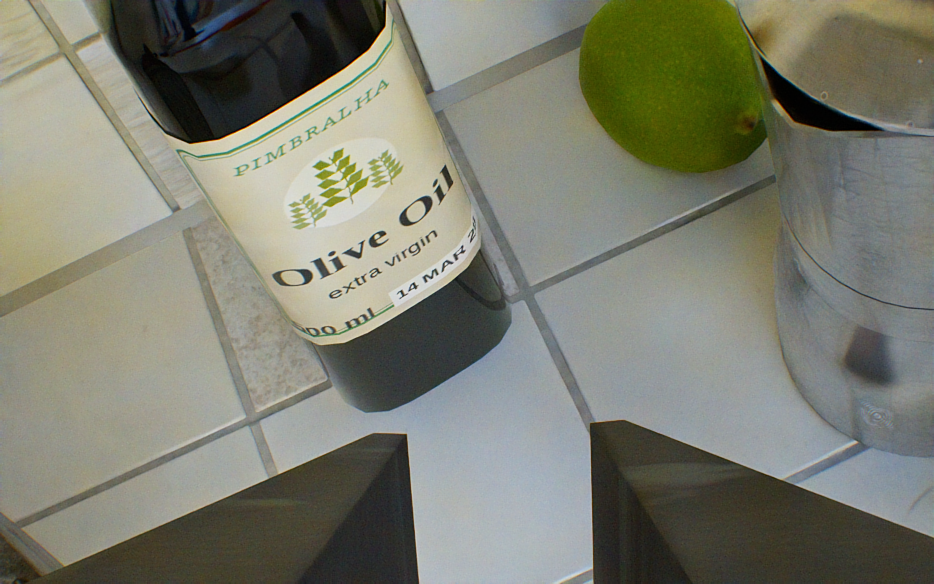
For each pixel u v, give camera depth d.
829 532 0.054
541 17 0.588
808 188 0.394
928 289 0.414
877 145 0.358
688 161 0.532
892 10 0.352
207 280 0.588
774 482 0.061
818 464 0.505
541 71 0.600
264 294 0.579
